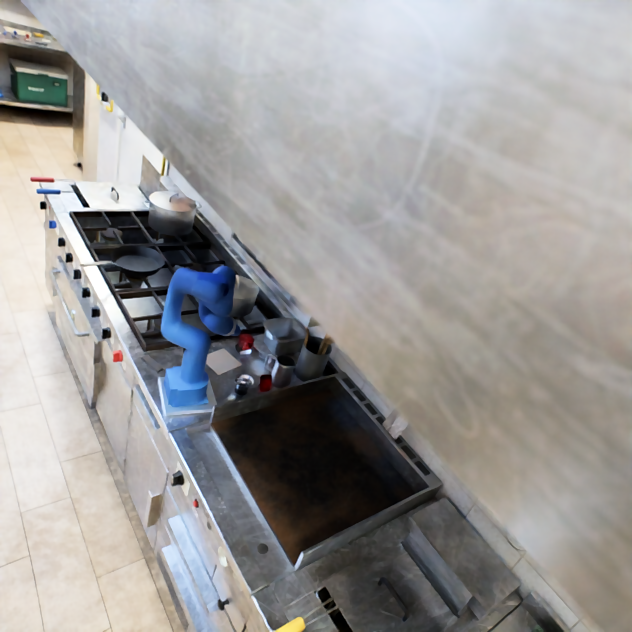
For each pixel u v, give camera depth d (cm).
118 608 205.1
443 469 178.0
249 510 158.7
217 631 164.6
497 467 35.0
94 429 271.2
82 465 251.9
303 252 49.7
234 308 228.6
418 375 39.7
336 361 218.1
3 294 337.1
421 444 184.7
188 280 161.8
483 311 34.3
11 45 577.7
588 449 29.9
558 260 29.9
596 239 28.1
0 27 550.9
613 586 29.8
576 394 30.0
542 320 31.1
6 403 268.8
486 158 32.7
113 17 82.9
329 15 42.7
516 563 159.1
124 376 212.0
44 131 578.7
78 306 253.2
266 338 221.9
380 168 40.2
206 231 289.1
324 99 44.5
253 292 233.0
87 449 260.0
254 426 183.7
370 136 40.6
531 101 30.0
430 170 36.4
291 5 46.5
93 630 197.1
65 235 254.1
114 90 87.0
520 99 30.5
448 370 37.3
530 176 30.6
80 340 259.0
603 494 29.5
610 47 26.4
